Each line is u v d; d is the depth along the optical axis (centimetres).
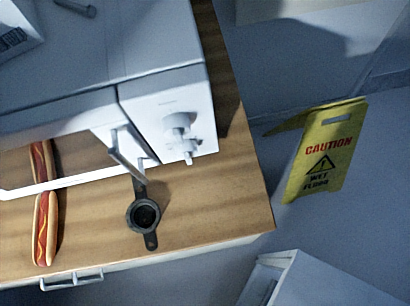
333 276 52.2
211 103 42.0
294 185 131.1
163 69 37.9
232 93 66.0
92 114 37.9
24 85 39.2
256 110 145.6
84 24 41.4
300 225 142.4
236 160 61.4
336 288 51.5
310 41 102.3
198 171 61.4
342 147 112.7
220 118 64.5
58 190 63.0
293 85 129.6
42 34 41.1
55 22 42.1
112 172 59.2
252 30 91.9
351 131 105.0
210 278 139.0
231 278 138.2
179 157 52.5
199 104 41.4
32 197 63.0
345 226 140.2
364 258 134.9
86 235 59.5
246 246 141.9
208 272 139.9
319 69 121.0
